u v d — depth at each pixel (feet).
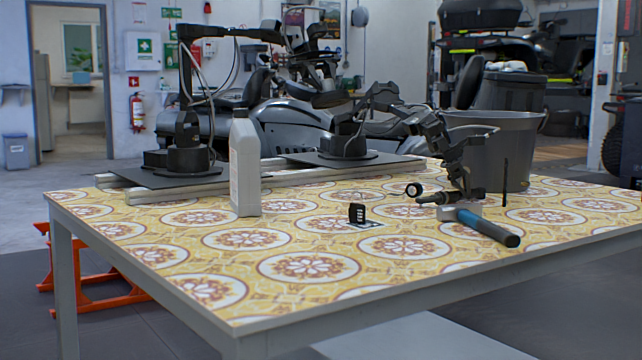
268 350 3.166
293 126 12.939
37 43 37.510
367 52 35.468
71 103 38.670
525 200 5.864
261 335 3.129
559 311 10.974
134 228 4.812
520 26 31.289
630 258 14.045
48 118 30.994
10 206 19.141
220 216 5.206
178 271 3.800
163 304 3.832
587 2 38.828
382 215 5.254
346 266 3.903
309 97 12.428
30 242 15.216
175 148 6.221
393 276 3.718
